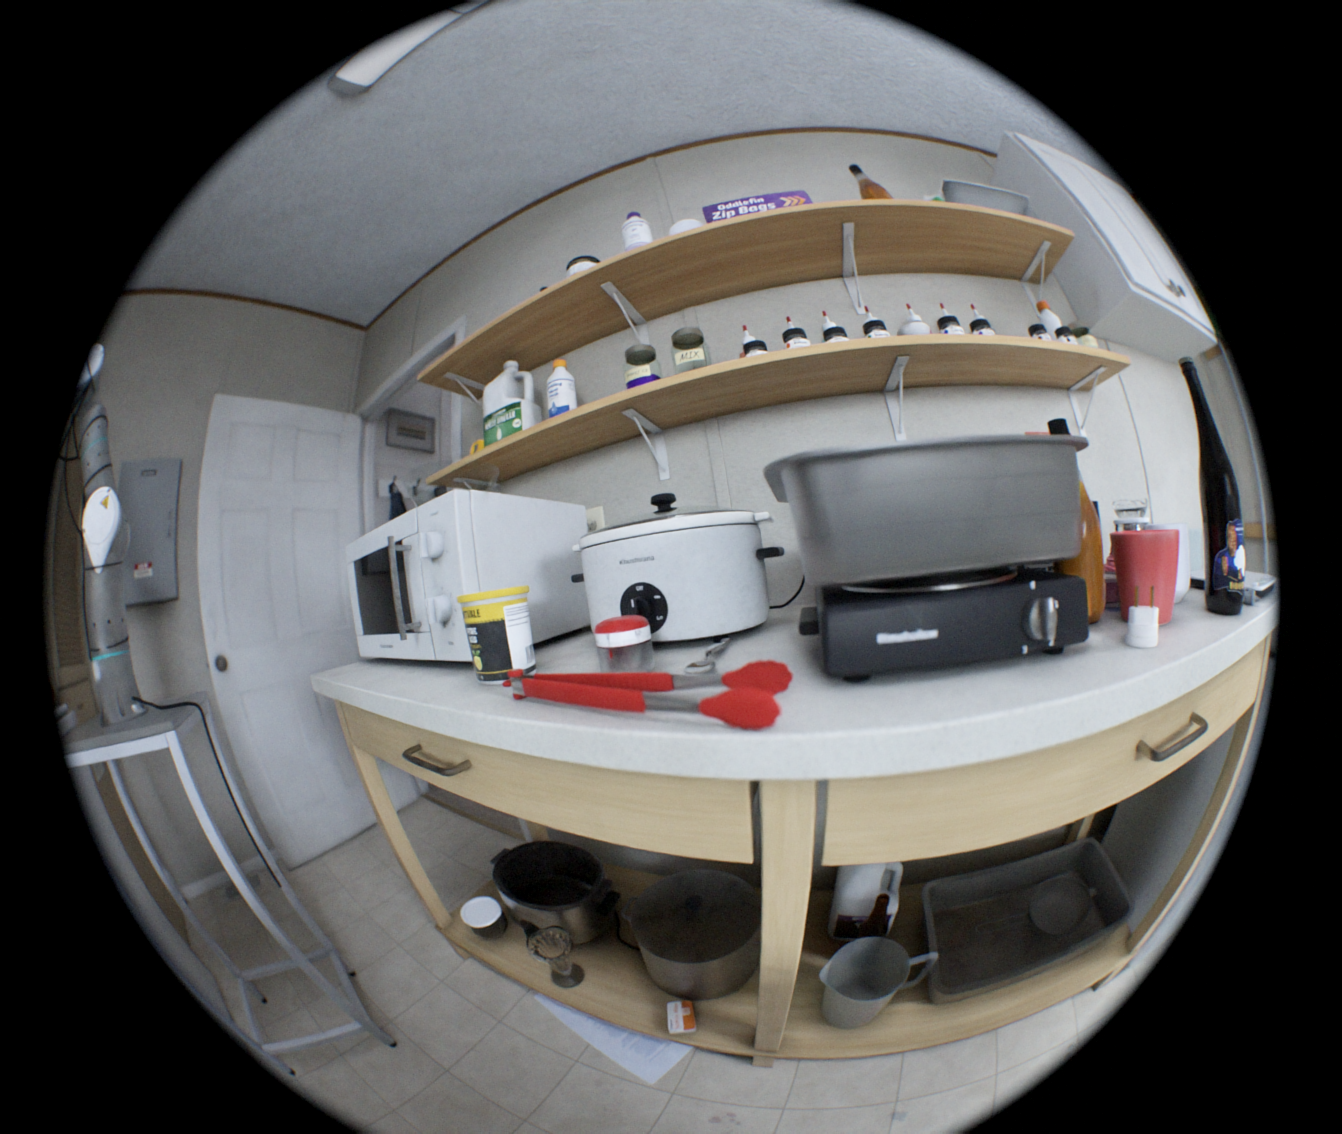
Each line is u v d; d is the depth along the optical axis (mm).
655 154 707
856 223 435
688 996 458
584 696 302
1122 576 185
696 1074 319
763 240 527
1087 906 214
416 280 1197
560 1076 303
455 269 1090
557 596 698
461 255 1074
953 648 231
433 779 451
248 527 888
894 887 537
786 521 764
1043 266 302
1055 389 456
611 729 266
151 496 417
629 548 510
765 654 415
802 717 237
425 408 1933
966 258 431
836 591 354
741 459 783
